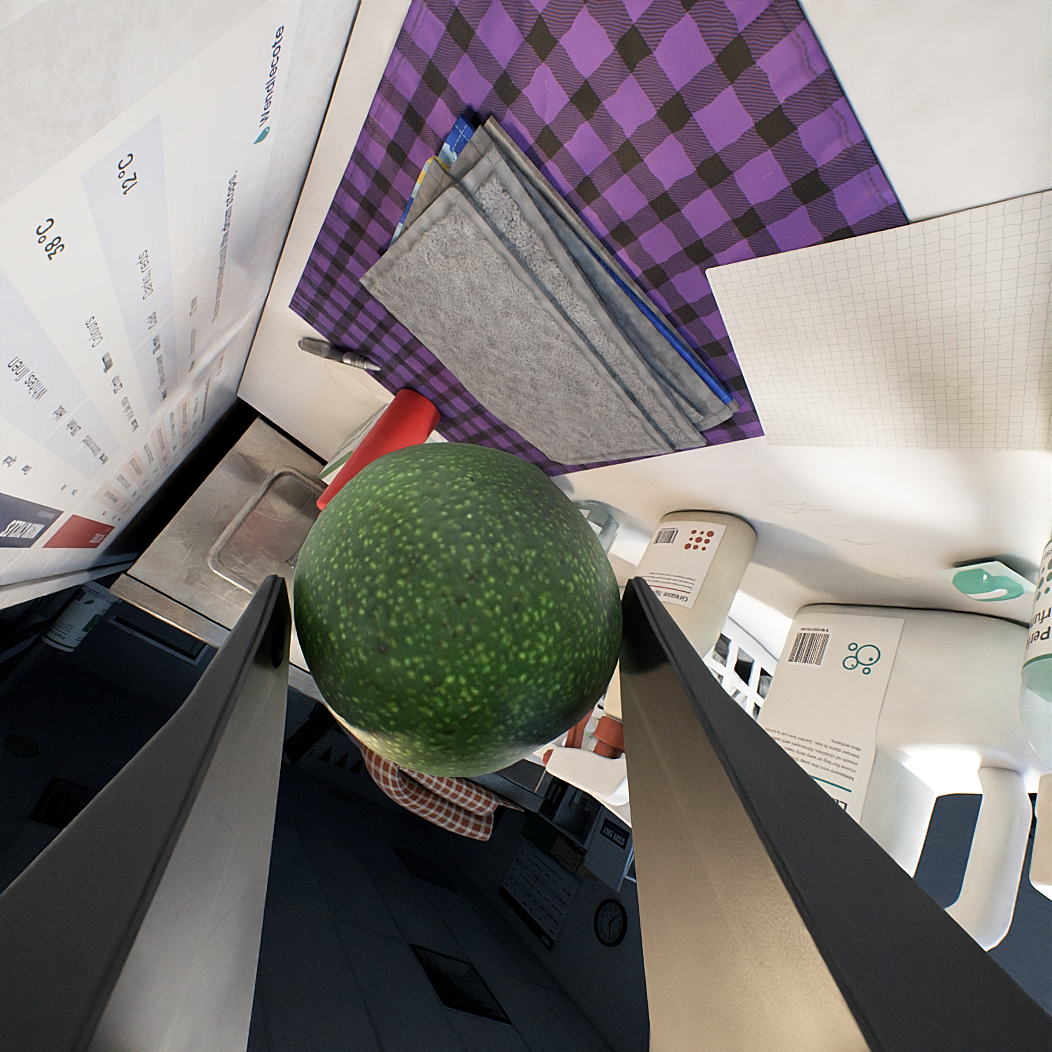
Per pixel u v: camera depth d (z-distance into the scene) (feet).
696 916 0.268
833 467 1.220
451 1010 10.241
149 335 1.118
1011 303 0.765
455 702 0.255
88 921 0.172
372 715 0.266
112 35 0.491
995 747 1.243
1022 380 0.847
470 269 1.119
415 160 1.065
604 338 1.117
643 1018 12.437
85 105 0.521
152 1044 0.187
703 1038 0.264
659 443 1.312
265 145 0.942
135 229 0.761
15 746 10.660
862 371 0.970
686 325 1.084
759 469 1.357
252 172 0.977
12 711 12.000
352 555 0.281
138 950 0.174
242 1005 0.276
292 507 3.265
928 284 0.794
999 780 1.263
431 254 1.138
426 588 0.260
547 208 0.969
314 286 1.656
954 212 0.711
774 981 0.212
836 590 1.661
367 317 1.659
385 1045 8.314
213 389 2.281
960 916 1.180
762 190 0.799
